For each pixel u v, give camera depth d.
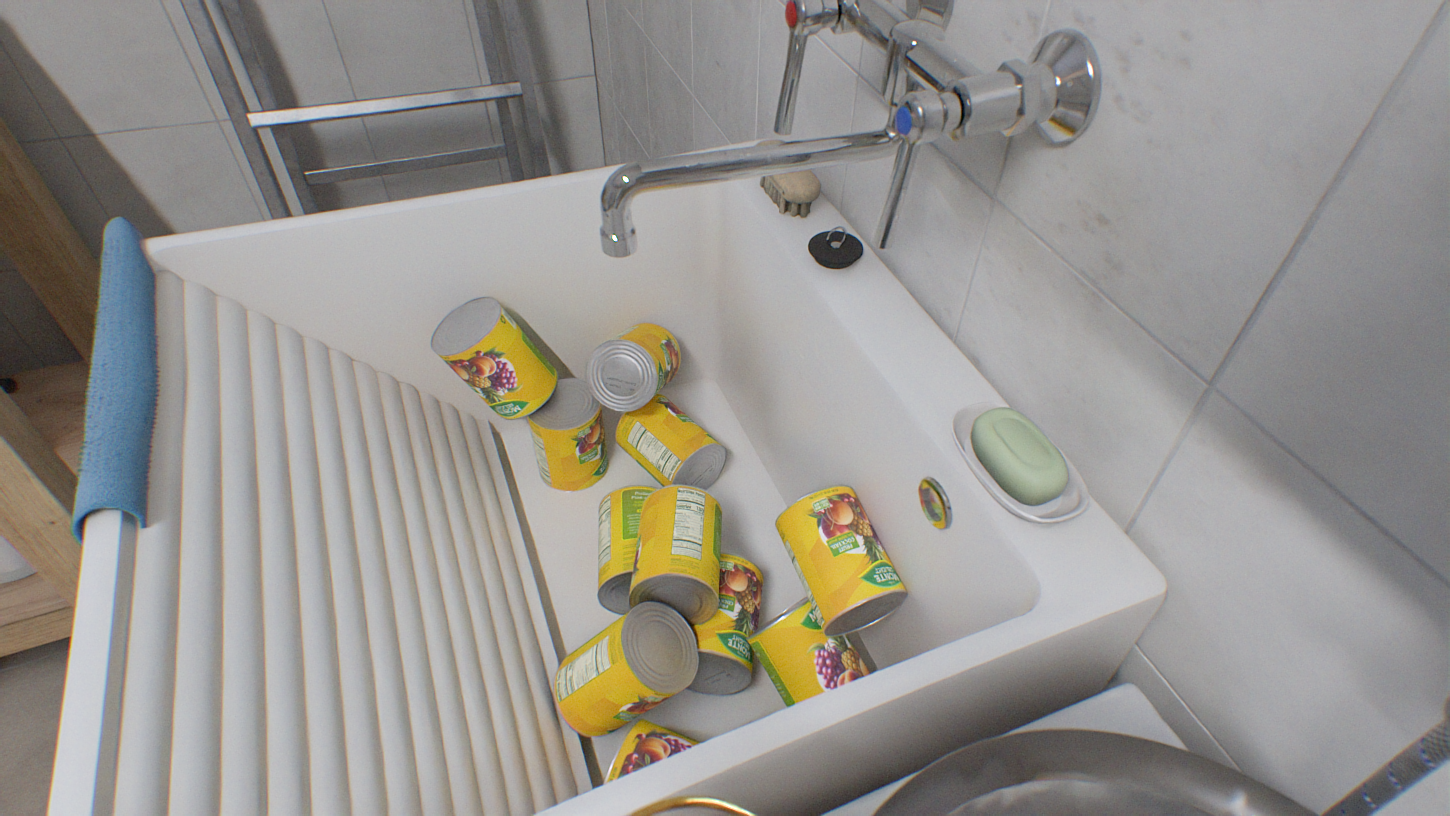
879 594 0.676
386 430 0.819
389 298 0.827
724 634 0.743
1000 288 0.618
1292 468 0.441
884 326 0.687
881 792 0.465
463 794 0.599
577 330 0.941
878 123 0.714
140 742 0.462
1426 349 0.370
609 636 0.696
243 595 0.568
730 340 0.979
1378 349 0.388
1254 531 0.473
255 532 0.613
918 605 0.695
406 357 0.879
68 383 1.493
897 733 0.502
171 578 0.539
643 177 0.519
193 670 0.509
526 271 0.865
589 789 0.698
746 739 0.450
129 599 0.513
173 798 0.458
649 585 0.713
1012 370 0.630
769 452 0.954
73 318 1.424
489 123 1.571
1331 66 0.376
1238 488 0.474
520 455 0.974
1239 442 0.466
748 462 0.976
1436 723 0.413
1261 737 0.511
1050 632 0.502
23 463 1.041
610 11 1.383
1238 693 0.517
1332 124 0.381
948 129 0.489
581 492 0.939
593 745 0.749
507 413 0.876
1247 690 0.510
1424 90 0.347
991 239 0.613
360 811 0.532
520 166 1.518
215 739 0.494
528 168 1.655
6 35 1.248
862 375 0.678
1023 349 0.612
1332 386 0.411
